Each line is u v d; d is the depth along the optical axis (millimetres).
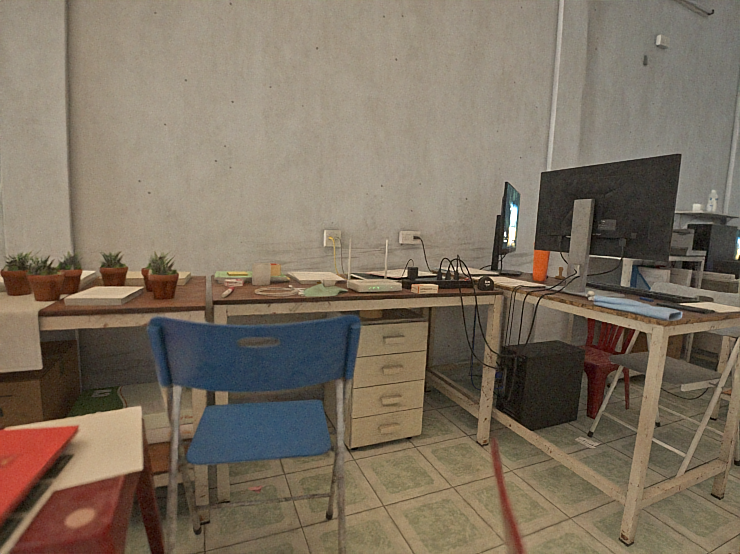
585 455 1743
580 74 2589
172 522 820
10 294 1144
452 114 2281
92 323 1045
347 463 1621
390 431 1708
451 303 1611
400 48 2098
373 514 1331
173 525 820
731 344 1540
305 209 2012
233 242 1893
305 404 1197
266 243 1957
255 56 1818
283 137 1920
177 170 1754
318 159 2004
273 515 1303
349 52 1991
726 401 2381
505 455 1726
